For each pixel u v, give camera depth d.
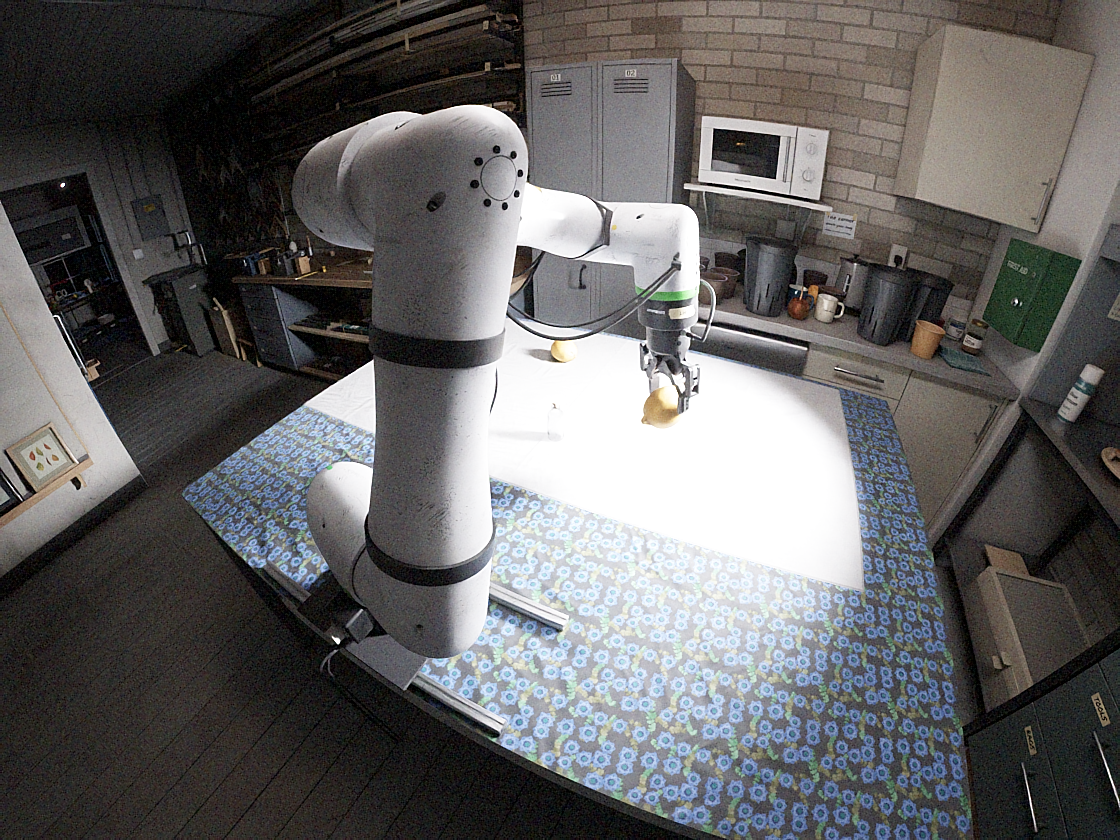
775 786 0.399
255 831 0.773
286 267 2.411
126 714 0.957
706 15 1.258
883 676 0.494
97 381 3.375
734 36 1.267
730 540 0.758
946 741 0.388
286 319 2.726
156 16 1.368
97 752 0.824
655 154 1.355
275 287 2.562
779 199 1.287
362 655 0.552
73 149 2.348
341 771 0.966
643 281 0.627
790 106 1.340
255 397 2.835
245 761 0.935
